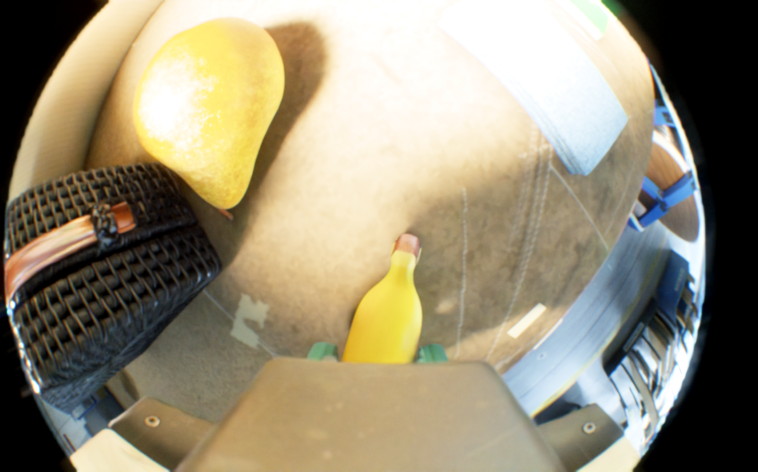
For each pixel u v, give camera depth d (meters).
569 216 0.107
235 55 0.068
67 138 0.122
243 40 0.068
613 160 0.089
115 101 0.150
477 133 0.109
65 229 0.054
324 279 0.144
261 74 0.080
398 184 0.124
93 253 0.070
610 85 0.072
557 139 0.090
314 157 0.129
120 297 0.077
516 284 0.122
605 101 0.066
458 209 0.120
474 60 0.098
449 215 0.122
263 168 0.135
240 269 0.155
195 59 0.060
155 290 0.097
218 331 0.174
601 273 0.840
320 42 0.111
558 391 1.022
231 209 0.146
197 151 0.084
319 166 0.129
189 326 0.181
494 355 0.134
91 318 0.059
